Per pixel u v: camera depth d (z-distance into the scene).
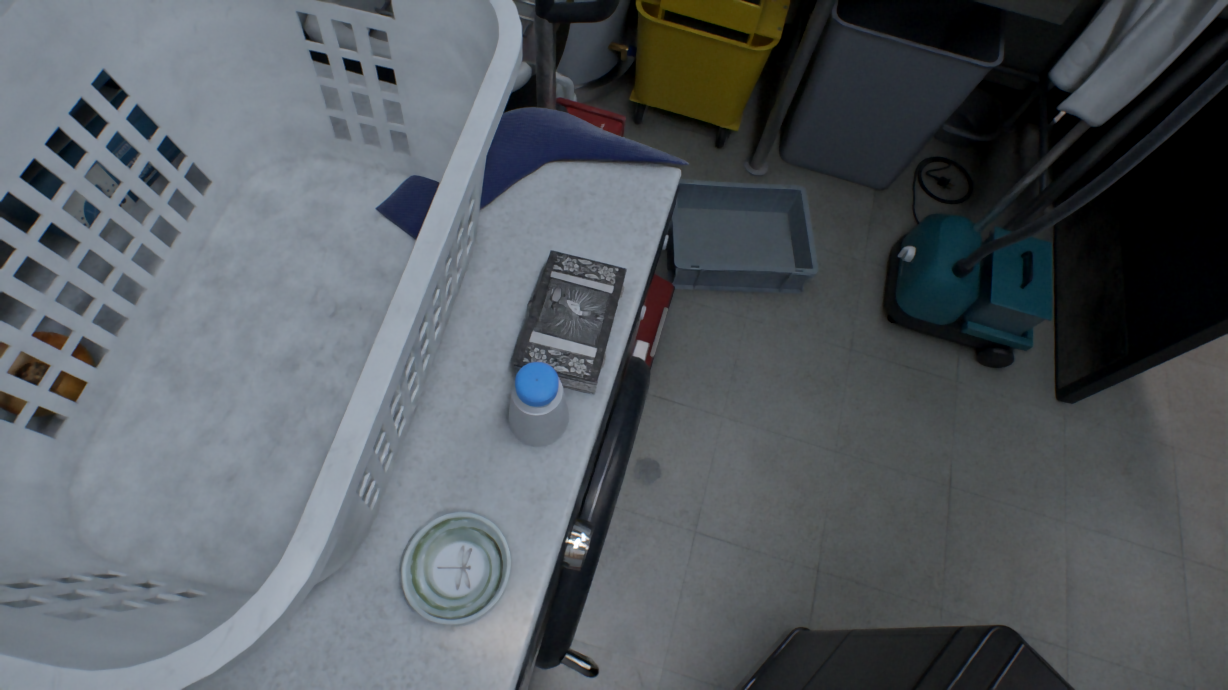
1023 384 1.871
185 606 0.492
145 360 0.663
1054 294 2.017
